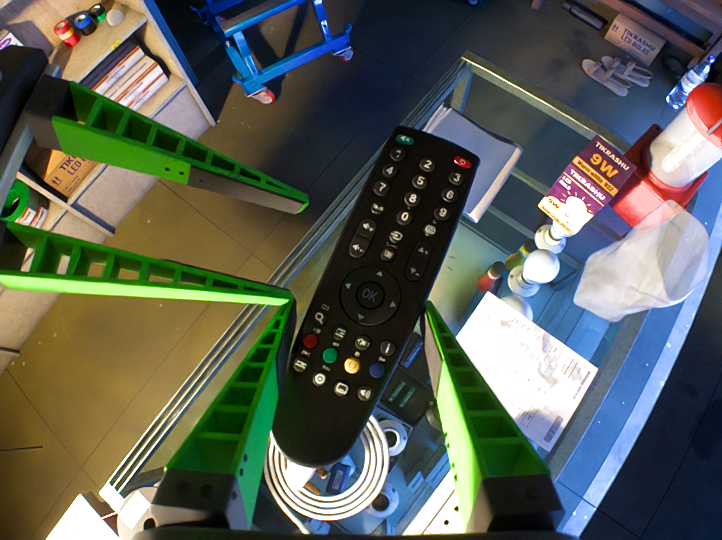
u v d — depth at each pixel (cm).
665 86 168.3
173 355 143.1
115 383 141.0
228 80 180.2
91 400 139.4
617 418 127.8
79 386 141.2
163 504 9.2
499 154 57.5
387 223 21.0
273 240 154.4
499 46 178.1
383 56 179.1
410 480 90.6
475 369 15.3
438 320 19.0
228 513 9.4
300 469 43.7
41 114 13.6
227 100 176.5
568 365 49.2
